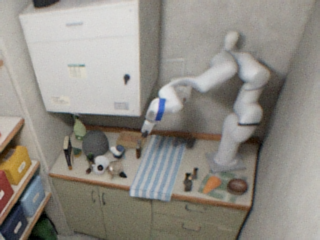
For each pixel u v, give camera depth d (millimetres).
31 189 2055
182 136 1976
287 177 1029
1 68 1542
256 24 1359
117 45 1326
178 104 1408
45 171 2131
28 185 2089
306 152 886
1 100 1730
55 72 1582
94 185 2003
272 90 1540
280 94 1520
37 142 1915
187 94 1727
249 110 1388
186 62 1618
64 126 2186
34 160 2047
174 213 1864
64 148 1923
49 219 2611
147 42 1393
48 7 1383
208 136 1891
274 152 1338
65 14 1321
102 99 1585
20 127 1844
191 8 1419
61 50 1466
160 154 1936
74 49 1432
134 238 2308
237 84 1592
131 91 1473
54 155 2141
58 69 1560
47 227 2553
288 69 1439
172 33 1538
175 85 1429
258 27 1364
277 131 1380
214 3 1366
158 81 1771
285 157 1121
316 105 895
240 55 1355
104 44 1349
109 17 1250
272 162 1331
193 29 1483
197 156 1848
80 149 2132
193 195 1671
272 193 1194
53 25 1385
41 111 1864
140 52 1329
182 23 1484
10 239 1952
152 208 1921
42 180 2207
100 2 1246
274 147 1363
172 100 1413
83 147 2086
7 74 1556
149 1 1285
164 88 1432
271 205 1164
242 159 1744
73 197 2234
